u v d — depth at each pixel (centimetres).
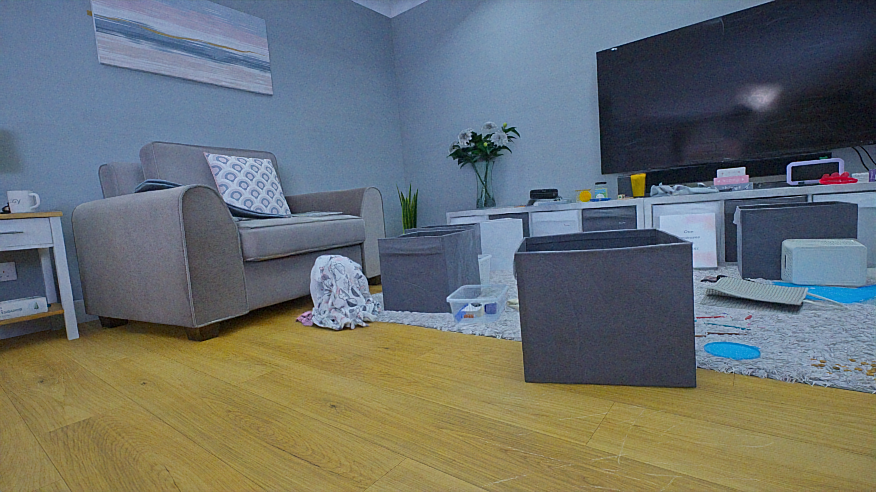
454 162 374.4
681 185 245.7
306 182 324.1
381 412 92.5
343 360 127.9
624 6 275.9
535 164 327.3
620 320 93.9
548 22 307.9
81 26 217.3
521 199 338.3
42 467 81.1
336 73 347.9
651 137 269.1
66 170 212.2
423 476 69.1
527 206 290.3
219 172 218.1
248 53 284.6
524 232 296.1
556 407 88.5
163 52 244.0
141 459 81.2
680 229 226.0
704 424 77.8
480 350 127.1
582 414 84.8
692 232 222.4
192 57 256.5
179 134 253.6
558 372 99.3
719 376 96.9
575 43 297.9
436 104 379.0
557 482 65.0
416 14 380.8
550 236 126.8
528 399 93.1
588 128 299.3
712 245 215.0
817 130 220.7
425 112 387.8
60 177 210.4
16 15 198.4
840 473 62.1
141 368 135.6
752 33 232.3
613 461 69.1
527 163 331.3
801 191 202.0
